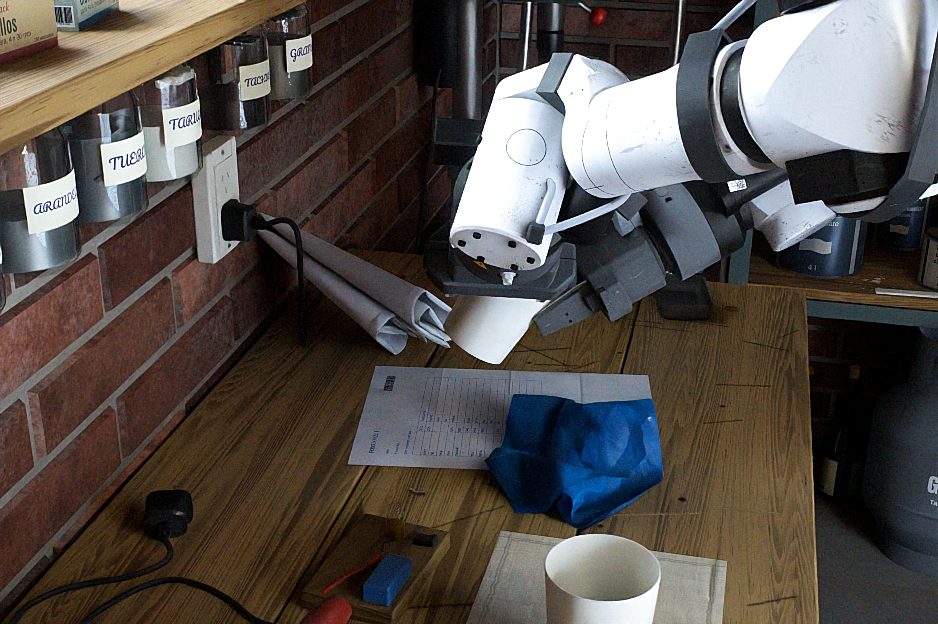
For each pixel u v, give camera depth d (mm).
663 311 1495
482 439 1233
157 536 1069
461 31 1926
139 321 1159
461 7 1911
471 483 1160
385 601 961
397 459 1196
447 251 1013
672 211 1144
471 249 841
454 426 1256
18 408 975
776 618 982
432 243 1014
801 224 1140
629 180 744
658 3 2527
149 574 1026
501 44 2626
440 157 996
